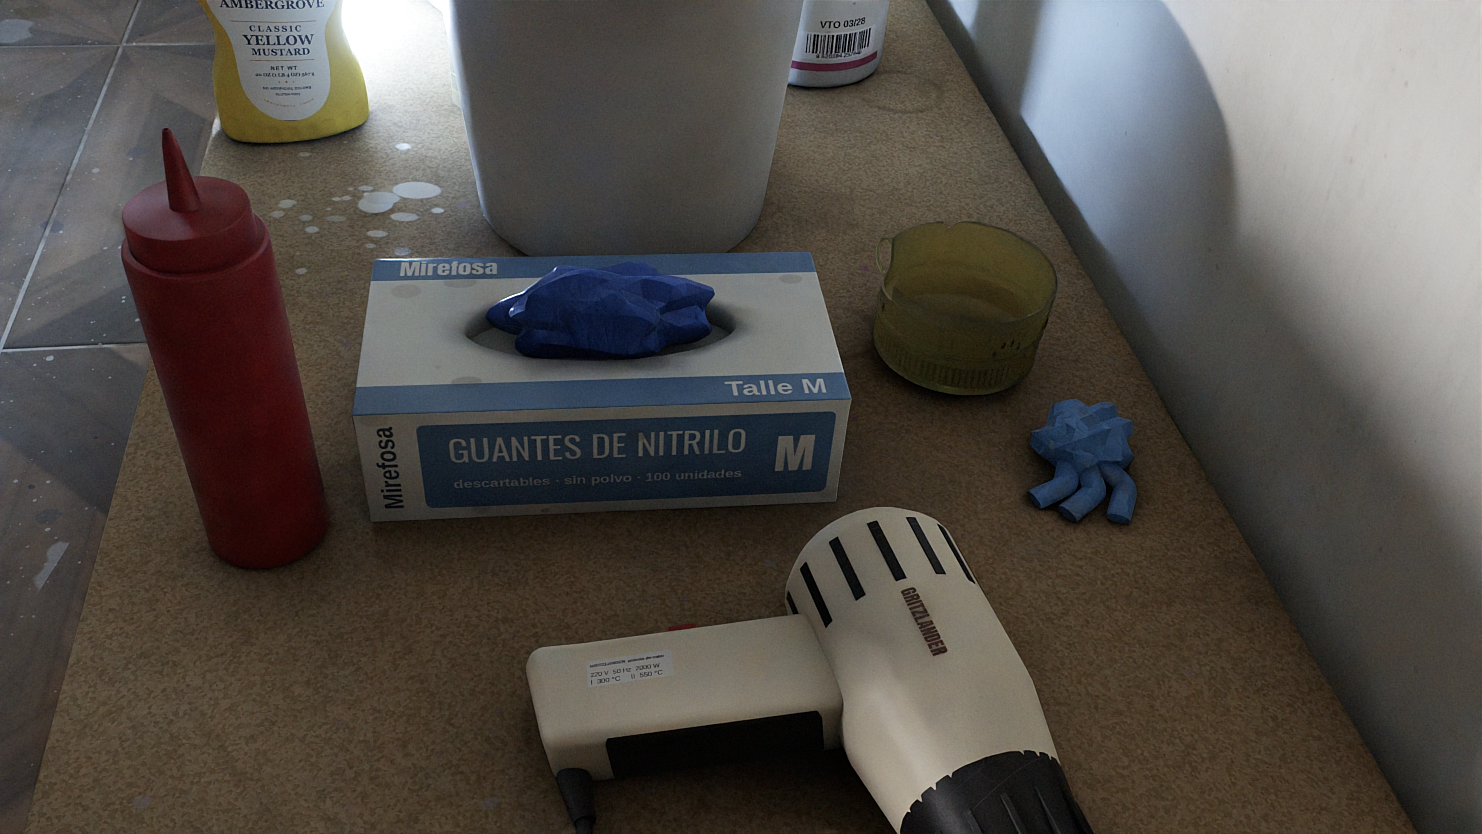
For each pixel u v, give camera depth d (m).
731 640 0.536
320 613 0.592
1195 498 0.681
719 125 0.734
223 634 0.580
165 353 0.527
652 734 0.512
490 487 0.629
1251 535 0.697
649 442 0.621
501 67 0.708
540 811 0.525
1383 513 0.588
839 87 0.989
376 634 0.585
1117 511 0.660
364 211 0.830
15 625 0.775
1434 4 0.537
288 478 0.583
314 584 0.604
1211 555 0.652
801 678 0.521
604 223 0.761
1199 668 0.599
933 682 0.490
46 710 0.733
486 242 0.813
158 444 0.665
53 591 0.795
